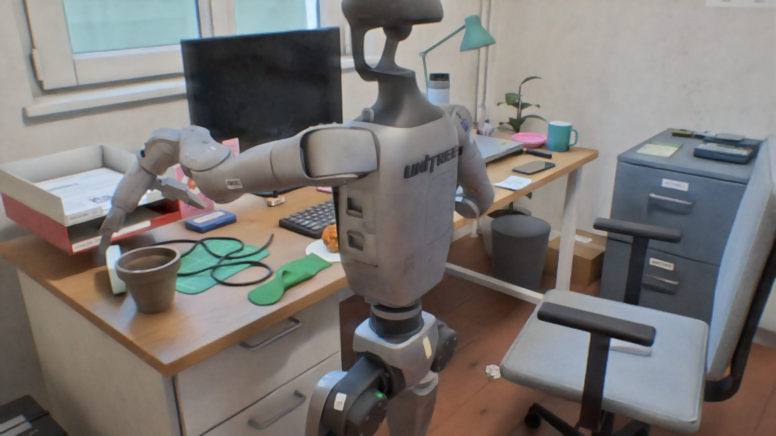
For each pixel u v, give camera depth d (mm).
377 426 1007
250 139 1724
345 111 2438
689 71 2604
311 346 1310
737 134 2551
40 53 1649
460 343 2364
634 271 1738
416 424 1222
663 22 2617
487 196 1126
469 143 1050
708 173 2104
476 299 2686
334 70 1907
